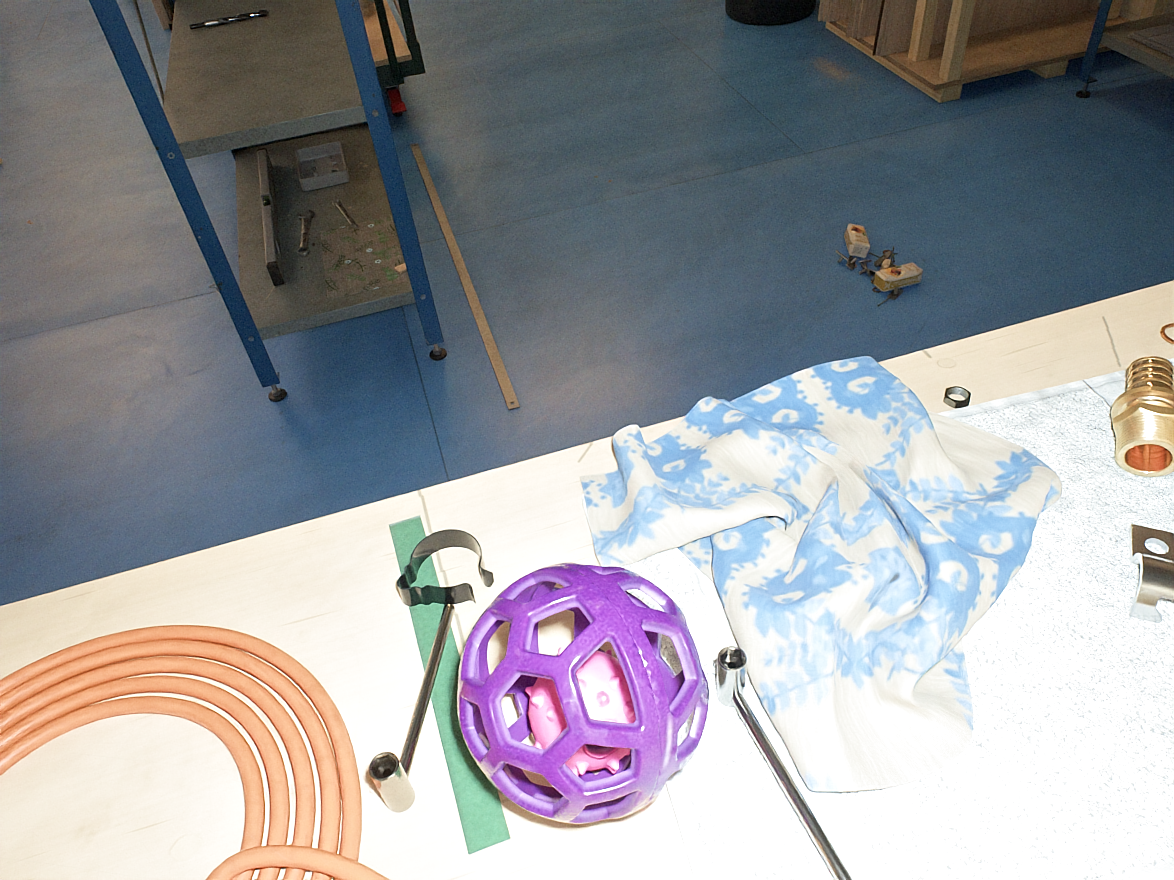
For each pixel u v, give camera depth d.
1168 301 0.515
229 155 2.872
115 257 2.461
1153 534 0.389
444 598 0.399
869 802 0.320
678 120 2.773
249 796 0.338
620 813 0.300
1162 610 0.366
